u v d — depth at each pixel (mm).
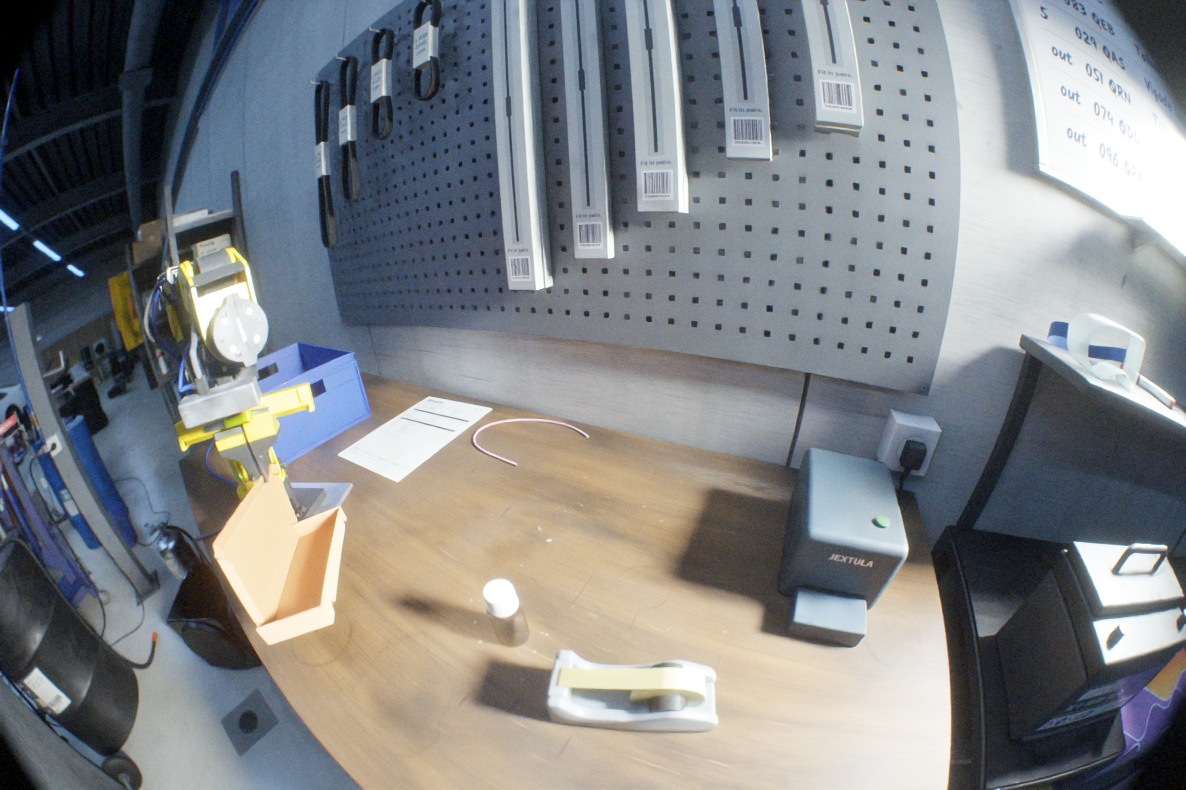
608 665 304
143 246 1730
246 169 1165
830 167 375
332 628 351
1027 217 240
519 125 496
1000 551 370
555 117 518
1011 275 292
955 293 360
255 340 283
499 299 736
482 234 688
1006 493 391
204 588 878
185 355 288
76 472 683
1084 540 275
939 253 341
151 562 1211
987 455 401
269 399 346
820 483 395
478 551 481
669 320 611
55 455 560
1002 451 362
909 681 235
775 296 494
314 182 918
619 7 377
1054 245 223
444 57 535
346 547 476
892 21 219
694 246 520
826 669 284
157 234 1829
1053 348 251
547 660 339
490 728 268
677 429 692
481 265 721
